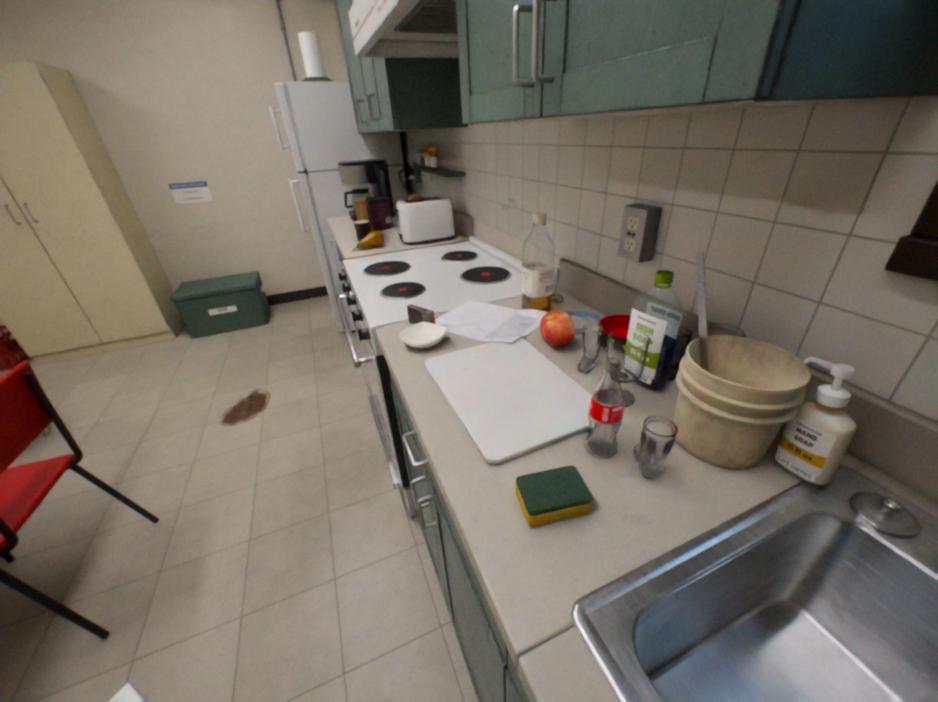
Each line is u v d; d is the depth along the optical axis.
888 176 0.509
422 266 1.569
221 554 1.483
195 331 3.117
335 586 1.358
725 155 0.696
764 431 0.545
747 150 0.660
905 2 0.360
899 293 0.525
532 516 0.510
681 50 0.395
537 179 1.271
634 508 0.540
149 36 2.614
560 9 0.541
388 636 1.215
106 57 2.581
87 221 2.604
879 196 0.521
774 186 0.635
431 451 0.654
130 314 2.938
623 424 0.690
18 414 1.135
